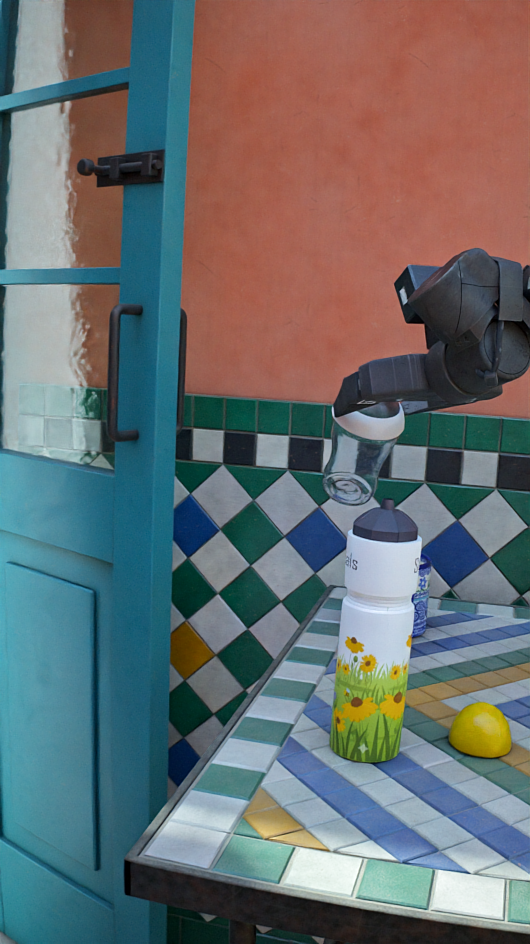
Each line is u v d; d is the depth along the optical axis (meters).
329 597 1.219
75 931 1.370
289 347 1.298
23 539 1.350
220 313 1.318
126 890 0.594
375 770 0.735
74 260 1.238
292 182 1.263
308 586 1.332
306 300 1.282
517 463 1.227
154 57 1.085
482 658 1.004
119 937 1.299
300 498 1.317
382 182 1.230
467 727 0.771
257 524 1.340
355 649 0.738
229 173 1.286
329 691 0.899
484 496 1.245
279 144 1.261
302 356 1.294
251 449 1.327
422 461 1.263
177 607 1.394
